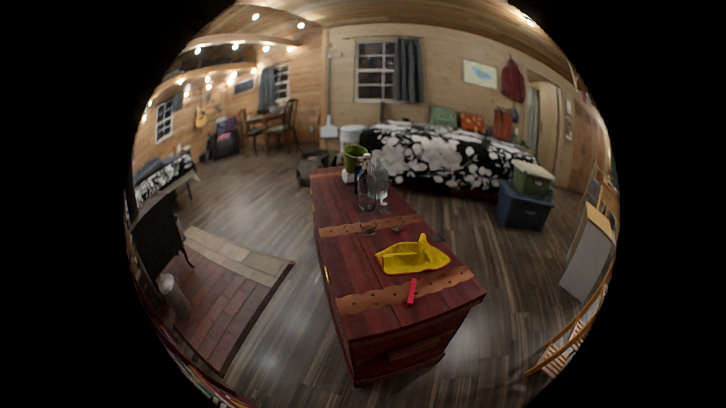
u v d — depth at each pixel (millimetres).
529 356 636
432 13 1717
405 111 3115
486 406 454
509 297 1061
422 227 805
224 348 693
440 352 718
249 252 1394
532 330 790
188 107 2890
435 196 2242
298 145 3942
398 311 490
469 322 959
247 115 3367
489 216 1906
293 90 3818
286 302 1077
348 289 551
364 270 614
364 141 2097
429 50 2516
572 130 2216
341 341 799
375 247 705
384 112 3195
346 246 706
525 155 1807
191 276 1067
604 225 655
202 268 1166
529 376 505
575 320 453
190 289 962
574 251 958
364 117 3301
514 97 2414
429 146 1970
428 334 559
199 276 1092
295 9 1469
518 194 1574
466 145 1904
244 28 2074
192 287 986
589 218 746
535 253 1388
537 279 1139
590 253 741
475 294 518
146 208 683
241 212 1901
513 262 1333
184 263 1156
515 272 1242
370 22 2391
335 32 2607
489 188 1994
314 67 3504
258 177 2710
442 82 2745
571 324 482
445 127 2768
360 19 2233
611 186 848
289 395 578
